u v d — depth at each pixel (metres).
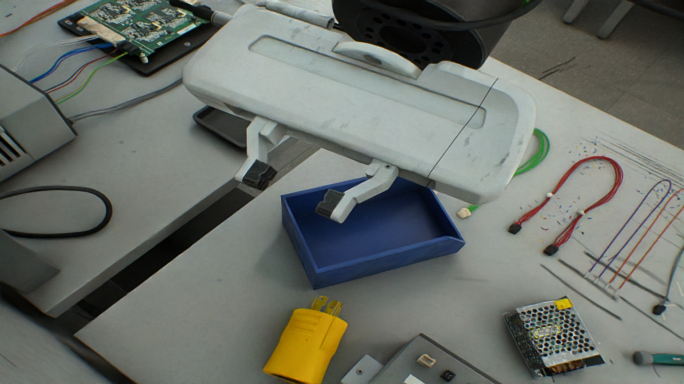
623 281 0.607
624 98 1.902
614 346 0.566
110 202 0.586
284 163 1.647
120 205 0.609
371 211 0.625
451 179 0.285
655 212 0.660
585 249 0.625
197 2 0.758
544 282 0.599
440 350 0.491
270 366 0.488
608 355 0.560
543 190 0.664
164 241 1.292
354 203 0.310
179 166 0.643
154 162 0.643
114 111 0.668
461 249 0.613
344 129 0.299
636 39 2.074
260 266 0.583
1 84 0.566
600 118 0.735
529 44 2.013
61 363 0.438
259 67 0.315
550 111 0.735
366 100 0.302
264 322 0.551
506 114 0.287
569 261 0.615
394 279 0.587
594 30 2.083
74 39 0.700
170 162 0.645
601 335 0.571
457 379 0.478
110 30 0.714
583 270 0.610
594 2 2.174
